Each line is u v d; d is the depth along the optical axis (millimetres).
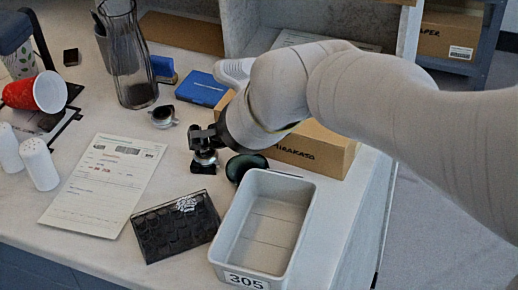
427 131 327
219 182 991
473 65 2392
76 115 1130
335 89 446
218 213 945
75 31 1336
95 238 925
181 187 989
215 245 835
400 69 393
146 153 1046
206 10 1334
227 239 876
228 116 703
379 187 1280
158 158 1035
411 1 939
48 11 1404
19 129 1115
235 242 900
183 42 1268
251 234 909
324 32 1250
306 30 1265
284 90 526
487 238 1948
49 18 1381
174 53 1253
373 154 1014
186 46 1257
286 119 547
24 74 1189
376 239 1533
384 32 1193
